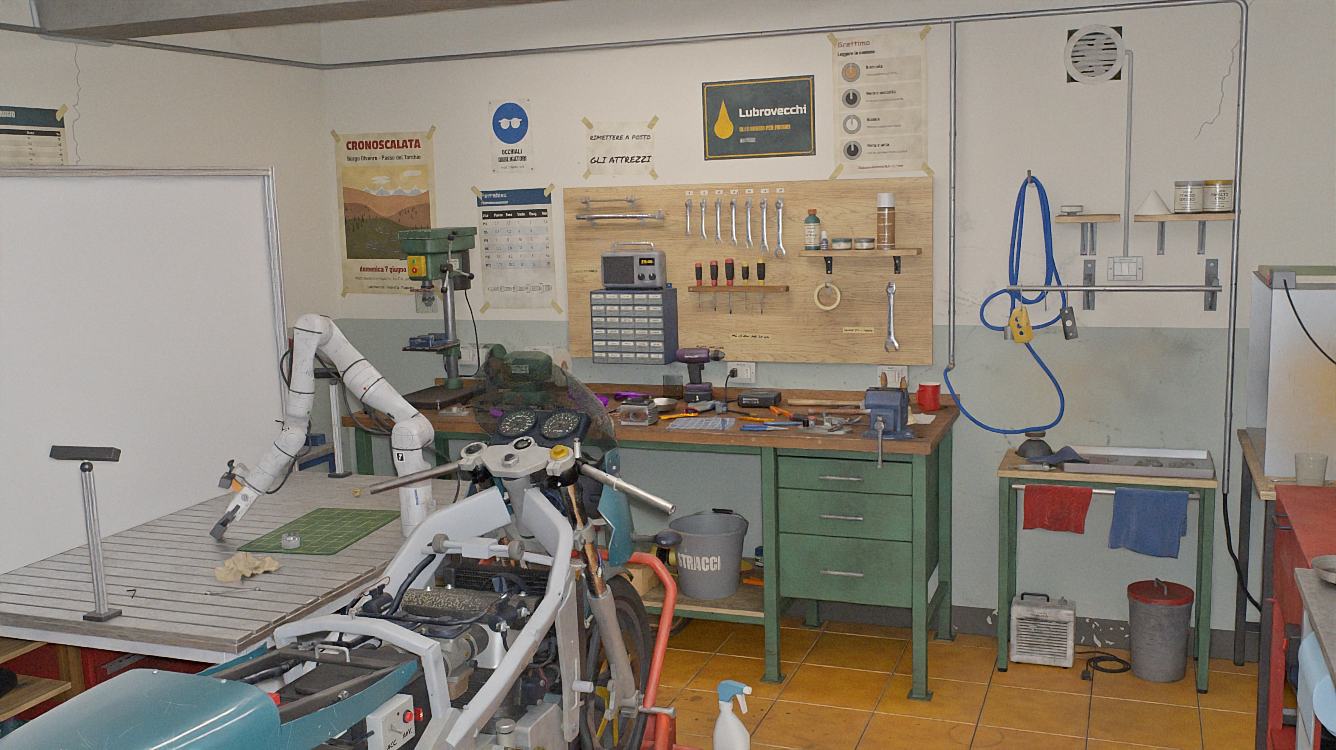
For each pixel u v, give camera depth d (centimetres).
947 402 459.4
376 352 548.1
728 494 498.8
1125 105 423.7
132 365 361.4
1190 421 432.2
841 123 458.8
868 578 418.0
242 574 311.9
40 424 331.0
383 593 238.4
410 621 220.2
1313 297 346.2
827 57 457.1
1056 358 445.0
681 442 426.2
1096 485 414.3
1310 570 264.6
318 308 536.6
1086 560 452.4
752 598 445.8
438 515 256.5
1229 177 415.7
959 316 454.9
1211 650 441.8
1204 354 427.2
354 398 556.2
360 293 546.0
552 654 234.1
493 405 486.4
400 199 531.1
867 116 454.9
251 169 404.3
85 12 389.5
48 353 332.9
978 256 449.1
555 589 235.0
